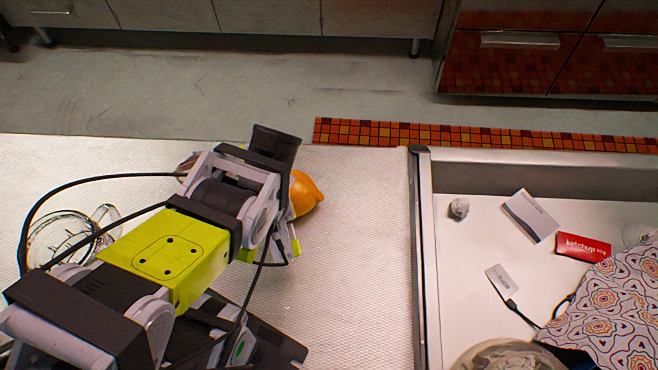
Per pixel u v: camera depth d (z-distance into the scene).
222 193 0.400
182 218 0.368
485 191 0.758
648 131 1.730
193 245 0.341
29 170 0.744
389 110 1.794
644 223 0.733
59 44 1.999
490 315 0.662
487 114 1.779
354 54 1.950
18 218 0.700
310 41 1.993
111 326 0.257
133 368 0.264
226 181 0.478
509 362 0.558
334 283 0.643
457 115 1.778
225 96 1.839
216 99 1.832
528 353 0.589
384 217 0.694
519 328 0.652
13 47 1.967
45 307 0.258
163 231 0.348
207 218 0.372
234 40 2.001
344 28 1.752
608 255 0.701
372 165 0.742
